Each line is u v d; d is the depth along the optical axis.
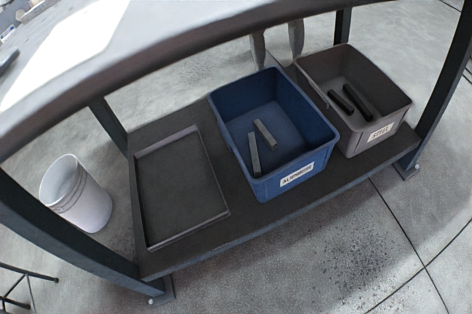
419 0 2.010
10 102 0.135
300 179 0.758
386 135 0.797
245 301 0.795
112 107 1.588
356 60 0.922
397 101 0.775
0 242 1.073
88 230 1.010
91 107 0.843
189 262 0.709
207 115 1.036
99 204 0.999
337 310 0.723
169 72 1.694
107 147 1.358
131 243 0.983
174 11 0.150
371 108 0.912
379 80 0.832
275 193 0.747
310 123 0.800
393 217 0.864
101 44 0.141
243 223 0.739
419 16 1.778
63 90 0.120
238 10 0.133
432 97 0.677
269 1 0.135
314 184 0.774
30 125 0.122
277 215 0.736
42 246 0.378
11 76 0.185
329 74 1.017
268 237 0.918
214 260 0.898
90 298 0.852
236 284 0.835
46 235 0.362
